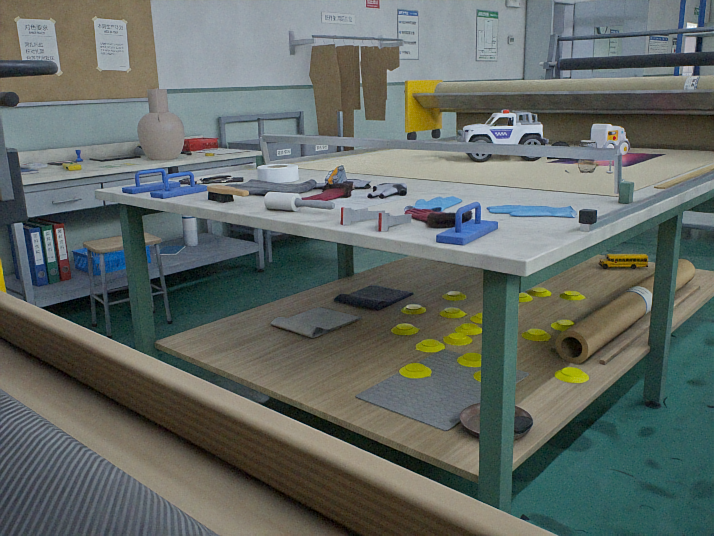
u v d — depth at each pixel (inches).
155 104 152.49
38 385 11.80
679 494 78.65
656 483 80.89
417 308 113.85
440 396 83.12
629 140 131.13
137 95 169.29
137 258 99.56
